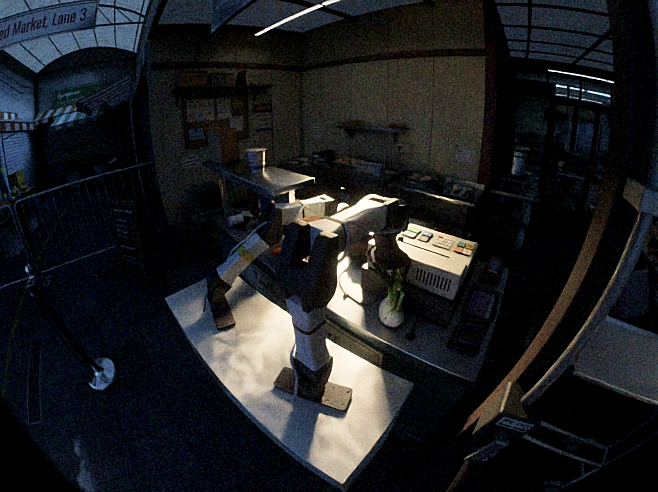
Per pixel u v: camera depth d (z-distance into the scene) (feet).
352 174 8.667
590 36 5.576
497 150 8.847
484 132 7.043
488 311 2.255
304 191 11.828
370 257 2.171
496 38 5.877
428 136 8.393
